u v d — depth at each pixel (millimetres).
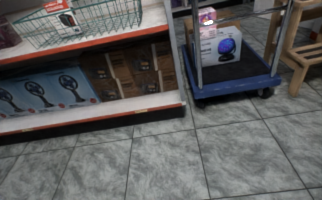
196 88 880
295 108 874
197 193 666
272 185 638
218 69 963
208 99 1044
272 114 873
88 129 1012
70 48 671
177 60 722
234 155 751
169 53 806
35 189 813
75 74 851
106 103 975
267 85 841
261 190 633
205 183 688
